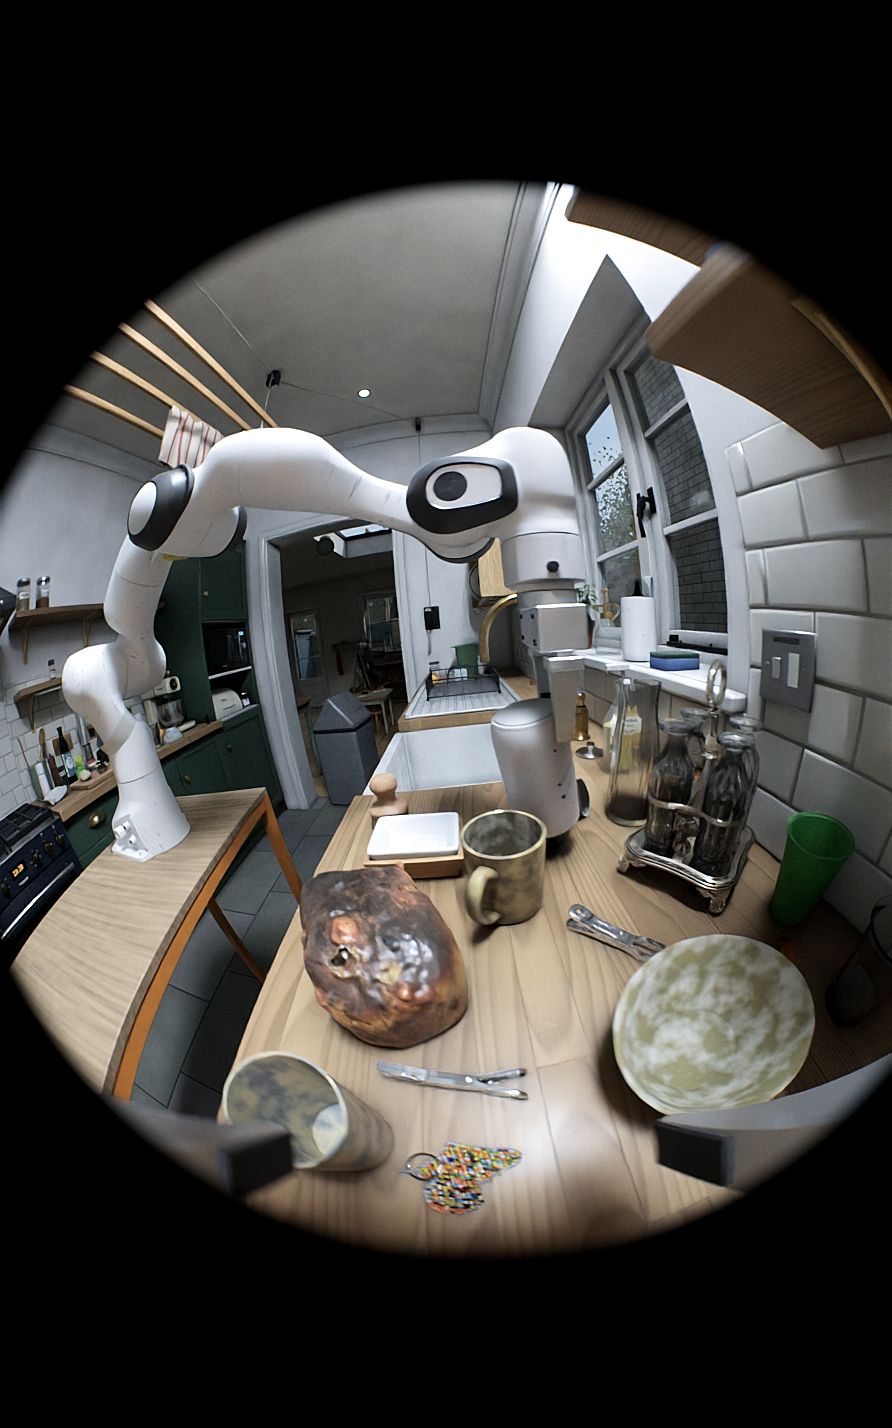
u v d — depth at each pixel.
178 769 1.224
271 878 1.580
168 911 0.261
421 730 1.180
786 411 0.103
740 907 0.253
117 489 0.762
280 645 2.182
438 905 0.343
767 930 0.210
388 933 0.201
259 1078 0.079
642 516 0.761
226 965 0.920
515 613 2.006
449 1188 0.052
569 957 0.257
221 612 1.647
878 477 0.075
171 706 1.343
